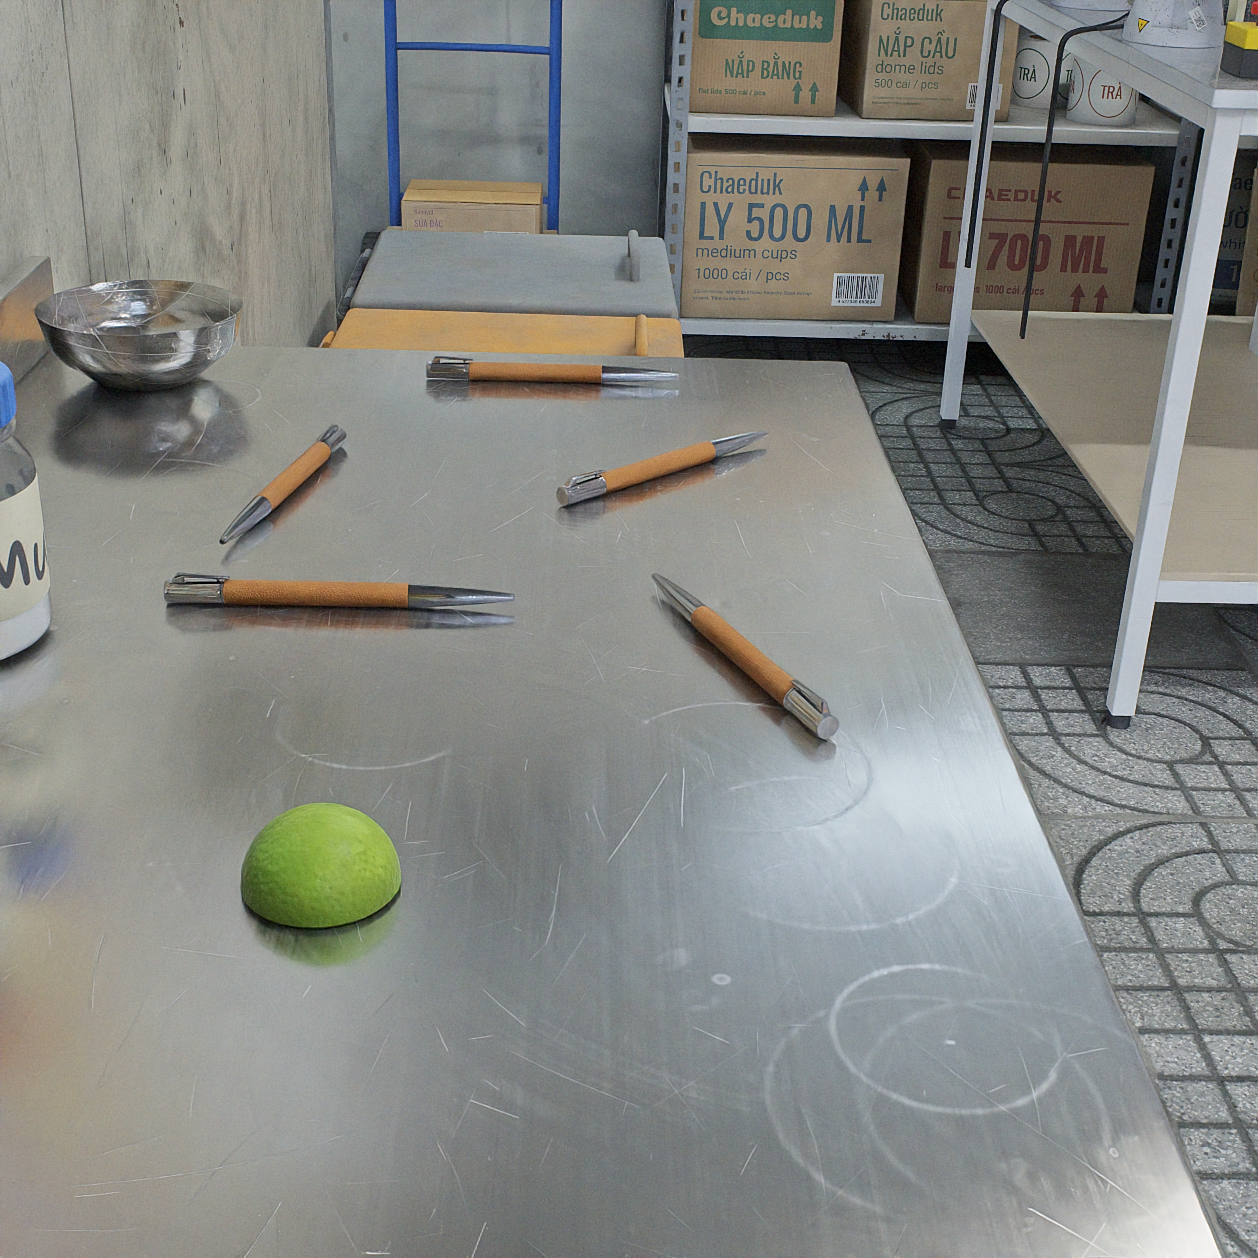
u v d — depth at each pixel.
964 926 0.532
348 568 0.753
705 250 3.493
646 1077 0.466
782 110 3.402
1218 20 2.252
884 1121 0.454
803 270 3.520
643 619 0.718
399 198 3.650
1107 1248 0.417
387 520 0.802
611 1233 0.416
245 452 0.875
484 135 3.802
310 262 2.066
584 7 3.690
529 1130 0.446
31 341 0.978
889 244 3.508
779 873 0.555
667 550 0.782
